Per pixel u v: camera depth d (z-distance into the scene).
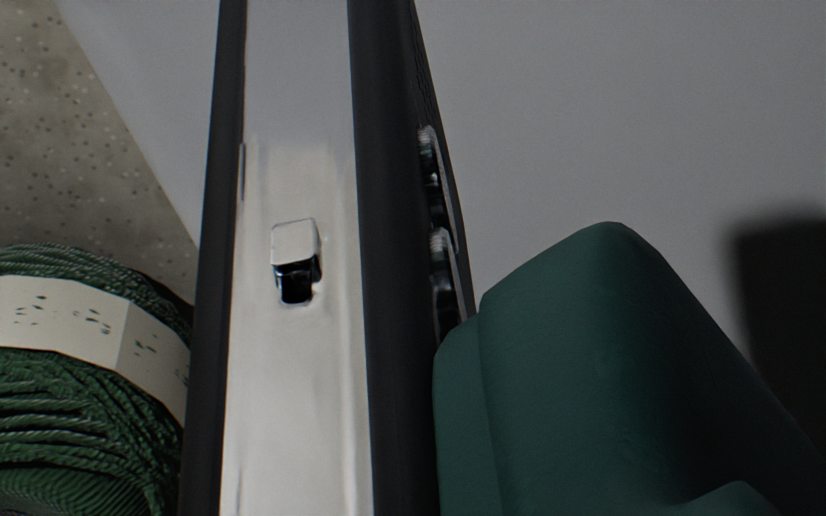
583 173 0.220
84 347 0.352
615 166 0.220
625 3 0.209
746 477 0.083
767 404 0.096
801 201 0.226
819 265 0.231
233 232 0.101
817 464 0.099
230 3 0.126
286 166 0.106
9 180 0.381
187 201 0.217
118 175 0.383
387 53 0.117
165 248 0.393
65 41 0.366
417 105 0.123
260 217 0.102
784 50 0.214
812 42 0.214
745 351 0.237
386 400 0.086
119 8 0.203
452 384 0.086
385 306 0.093
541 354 0.082
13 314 0.354
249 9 0.125
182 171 0.214
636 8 0.209
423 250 0.099
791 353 0.238
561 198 0.222
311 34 0.120
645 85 0.215
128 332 0.363
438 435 0.083
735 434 0.086
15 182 0.381
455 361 0.087
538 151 0.218
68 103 0.373
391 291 0.094
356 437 0.085
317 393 0.088
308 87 0.114
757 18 0.212
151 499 0.349
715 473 0.080
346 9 0.123
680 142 0.219
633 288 0.086
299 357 0.090
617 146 0.219
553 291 0.086
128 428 0.348
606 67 0.213
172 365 0.368
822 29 0.213
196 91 0.209
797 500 0.089
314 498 0.081
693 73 0.215
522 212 0.222
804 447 0.098
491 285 0.227
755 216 0.226
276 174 0.106
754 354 0.237
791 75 0.216
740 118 0.218
